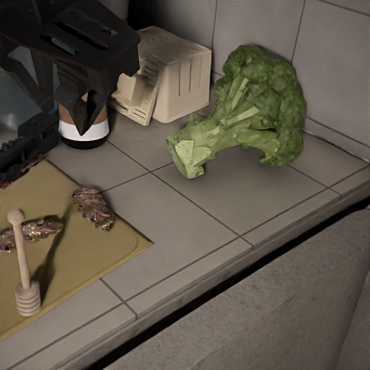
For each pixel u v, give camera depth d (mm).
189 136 639
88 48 370
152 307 505
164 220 602
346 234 602
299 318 564
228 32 832
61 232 575
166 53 769
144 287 519
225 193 651
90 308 495
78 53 367
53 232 574
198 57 772
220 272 556
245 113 632
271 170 697
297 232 629
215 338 476
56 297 502
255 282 534
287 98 622
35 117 668
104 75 363
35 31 380
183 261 551
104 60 363
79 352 463
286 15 743
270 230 599
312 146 751
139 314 496
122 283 522
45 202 615
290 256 567
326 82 732
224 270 559
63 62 384
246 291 523
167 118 779
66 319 484
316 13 709
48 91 479
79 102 408
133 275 531
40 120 662
